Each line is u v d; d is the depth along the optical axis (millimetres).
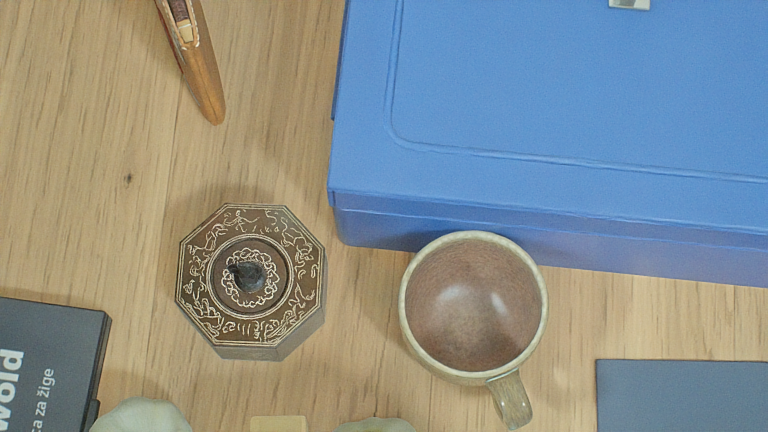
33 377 601
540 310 578
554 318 622
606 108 557
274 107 654
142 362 618
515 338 609
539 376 614
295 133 650
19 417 595
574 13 570
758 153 551
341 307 625
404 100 559
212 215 605
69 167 647
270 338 588
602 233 567
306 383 615
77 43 666
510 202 546
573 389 612
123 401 579
